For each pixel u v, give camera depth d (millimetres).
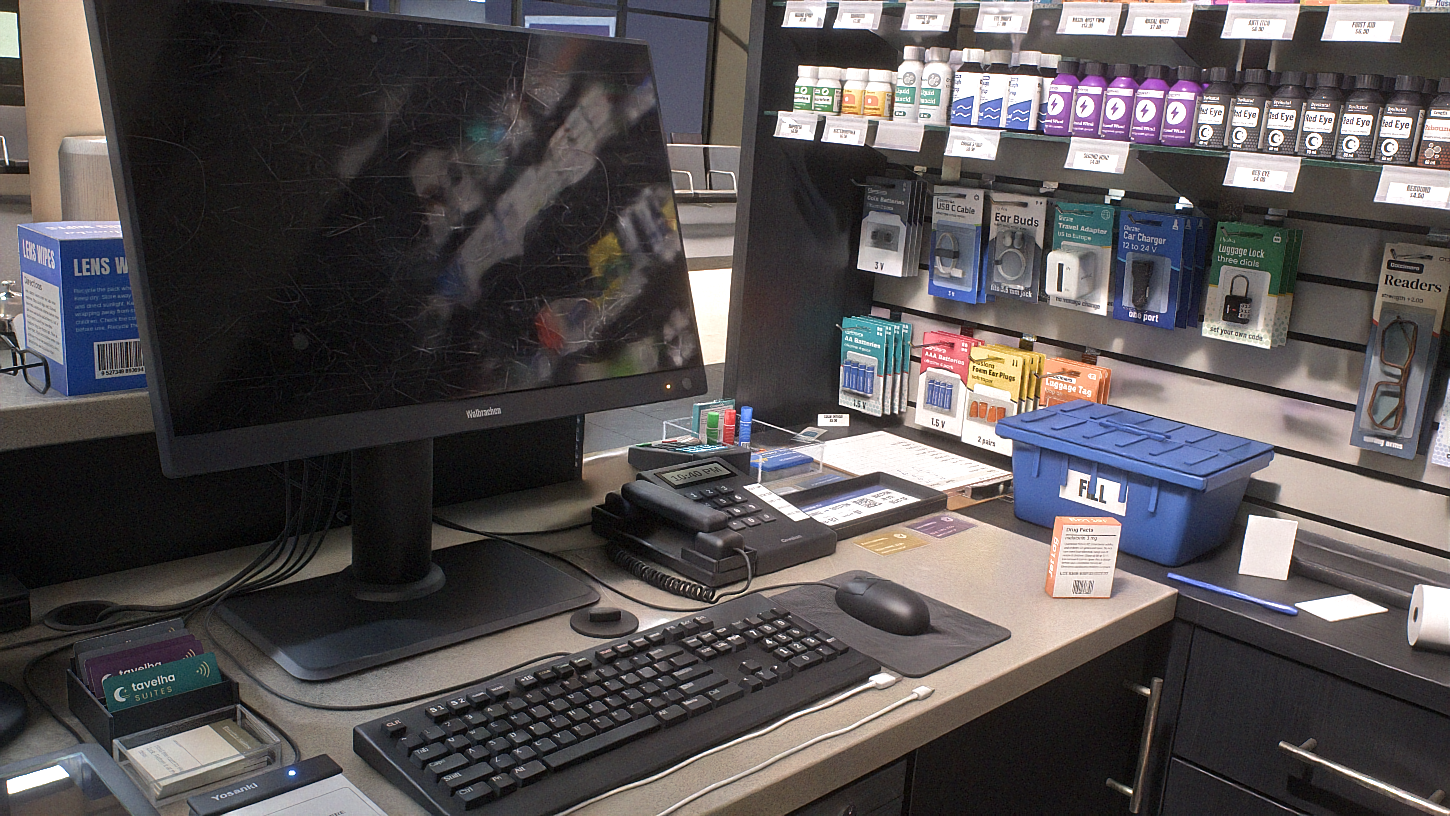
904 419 2089
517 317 1142
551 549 1410
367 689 1064
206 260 954
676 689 1064
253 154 989
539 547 1414
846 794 1079
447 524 1354
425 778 903
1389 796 1259
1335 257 1567
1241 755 1412
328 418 1008
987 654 1224
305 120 1023
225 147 974
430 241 1089
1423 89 1261
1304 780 1363
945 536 1548
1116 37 1740
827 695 1115
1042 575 1444
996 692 1187
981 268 1905
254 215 984
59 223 1167
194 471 931
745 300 1894
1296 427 1628
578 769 939
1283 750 1331
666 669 1082
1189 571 1507
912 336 2056
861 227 2030
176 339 932
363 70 1064
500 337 1127
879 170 2044
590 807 916
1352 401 1574
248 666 1088
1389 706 1290
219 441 946
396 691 1064
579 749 953
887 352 2024
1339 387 1583
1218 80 1369
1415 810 1284
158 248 931
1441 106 1212
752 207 1859
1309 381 1609
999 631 1270
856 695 1119
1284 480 1647
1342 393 1581
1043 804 1371
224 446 948
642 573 1333
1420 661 1296
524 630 1200
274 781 858
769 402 1985
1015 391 1836
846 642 1217
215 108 972
